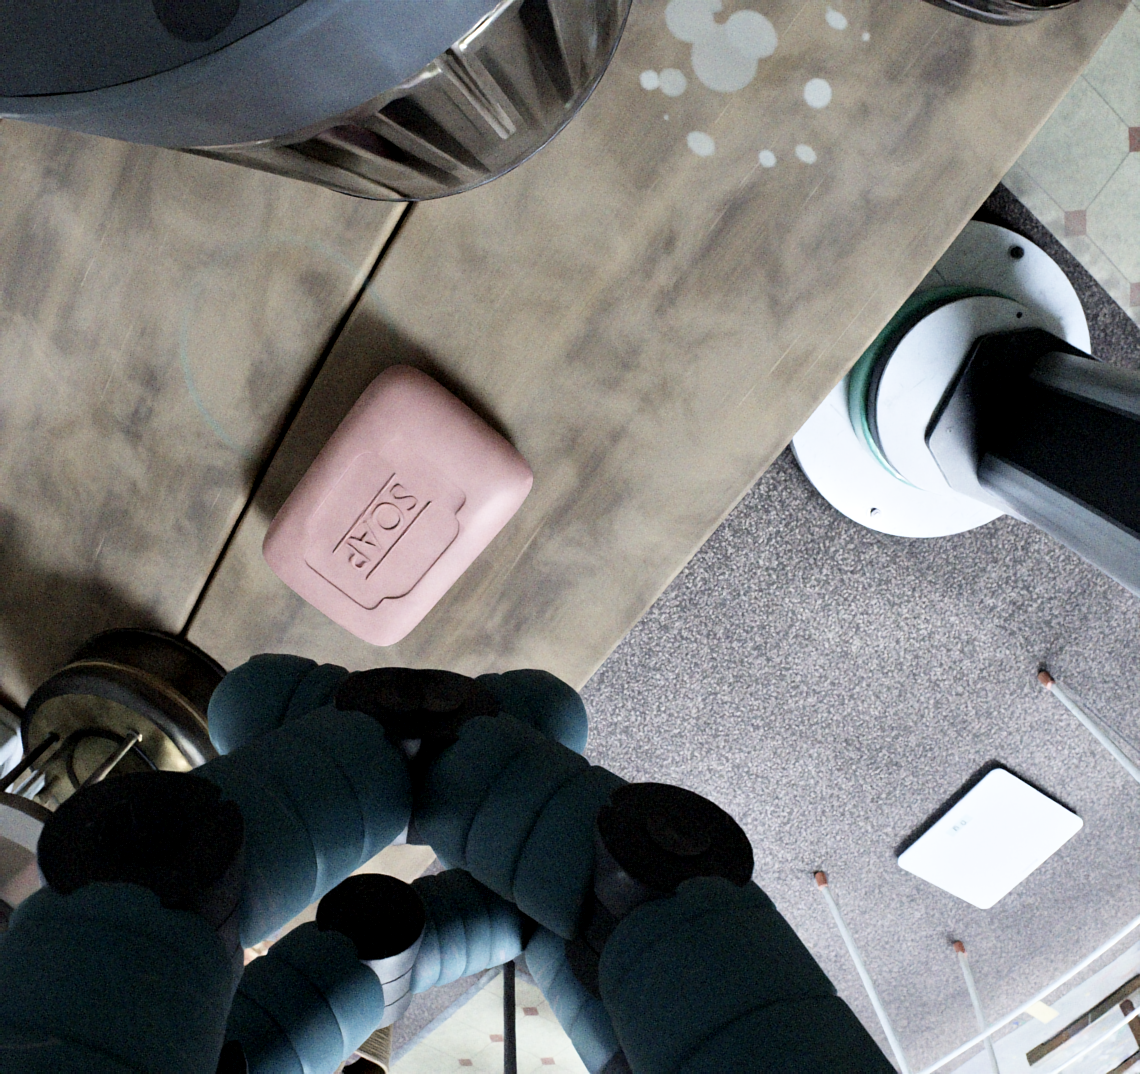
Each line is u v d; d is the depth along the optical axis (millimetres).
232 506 252
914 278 210
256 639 273
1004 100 189
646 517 244
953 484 927
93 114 75
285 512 227
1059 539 744
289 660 89
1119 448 671
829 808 1334
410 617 237
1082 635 1169
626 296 218
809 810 1339
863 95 193
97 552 263
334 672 88
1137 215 915
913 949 1478
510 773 76
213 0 68
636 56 193
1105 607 1147
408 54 90
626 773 1328
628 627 261
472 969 100
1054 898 1408
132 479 251
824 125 197
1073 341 949
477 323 224
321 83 85
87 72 72
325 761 70
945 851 1334
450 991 1610
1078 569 1125
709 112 197
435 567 227
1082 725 1238
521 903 72
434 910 99
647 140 201
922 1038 1608
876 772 1297
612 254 214
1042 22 180
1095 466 698
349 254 218
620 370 226
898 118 194
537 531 249
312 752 71
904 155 198
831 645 1203
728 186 205
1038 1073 1679
